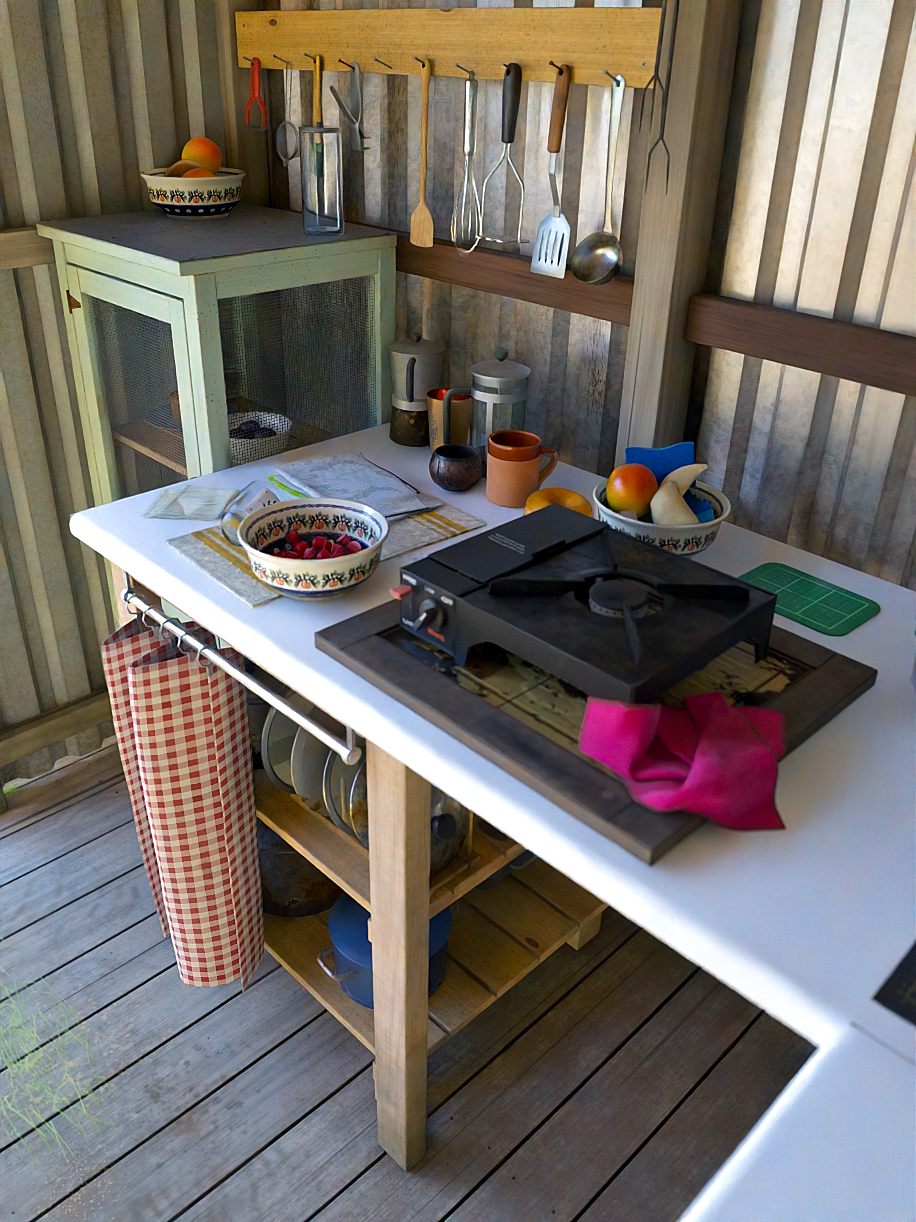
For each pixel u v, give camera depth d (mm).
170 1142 1567
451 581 1130
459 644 1125
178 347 1627
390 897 1260
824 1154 652
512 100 1500
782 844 916
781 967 790
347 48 1736
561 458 1843
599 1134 1604
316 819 1587
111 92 1856
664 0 1235
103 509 1522
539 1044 1750
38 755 2294
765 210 1378
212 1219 1464
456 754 1020
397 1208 1488
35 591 2157
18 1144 1552
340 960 1655
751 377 1497
